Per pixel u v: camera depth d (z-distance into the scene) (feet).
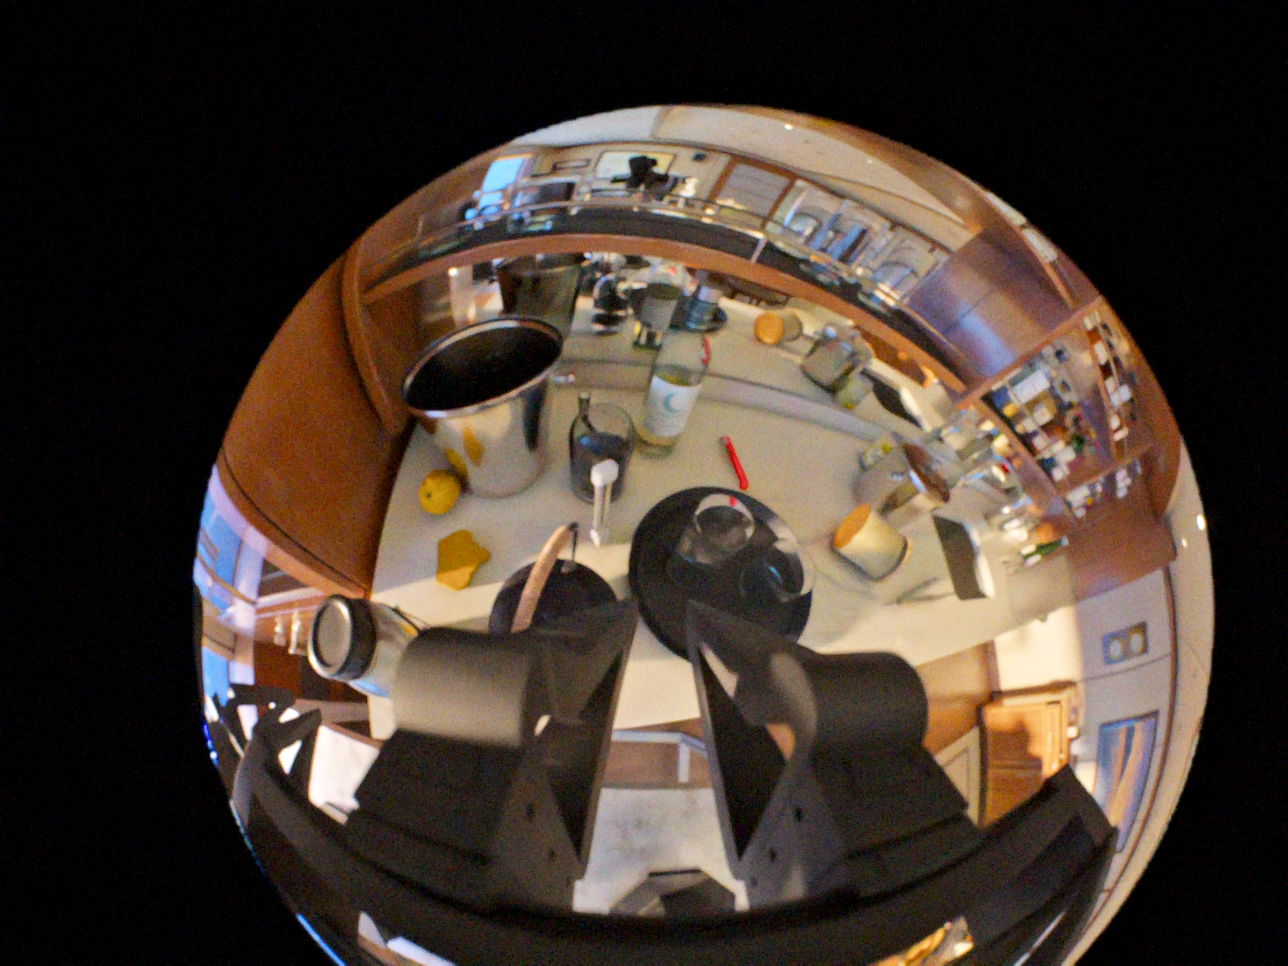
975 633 2.372
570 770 0.199
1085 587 3.473
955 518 2.837
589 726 0.226
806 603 1.682
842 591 1.866
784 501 1.884
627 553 1.489
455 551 1.188
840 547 1.771
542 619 0.992
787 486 1.927
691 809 1.388
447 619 1.149
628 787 1.368
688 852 1.325
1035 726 4.852
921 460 1.651
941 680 6.380
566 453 1.503
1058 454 1.826
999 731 5.871
